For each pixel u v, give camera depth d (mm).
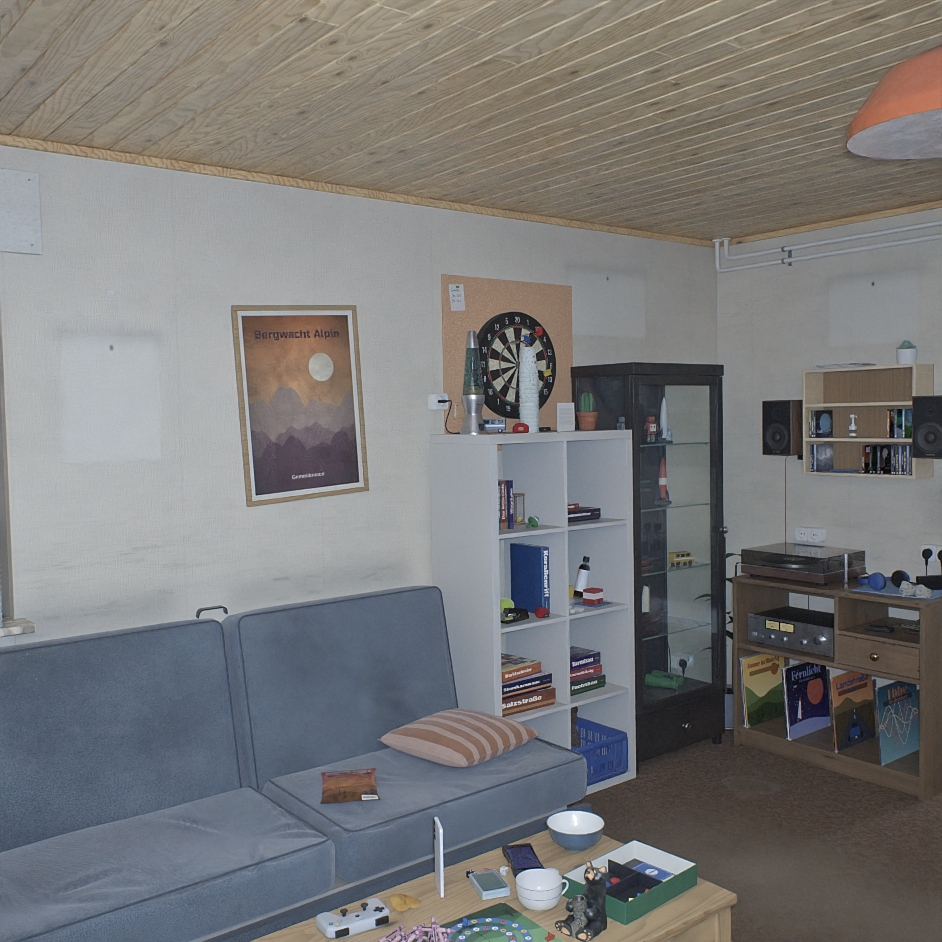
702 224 4514
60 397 3037
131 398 3173
